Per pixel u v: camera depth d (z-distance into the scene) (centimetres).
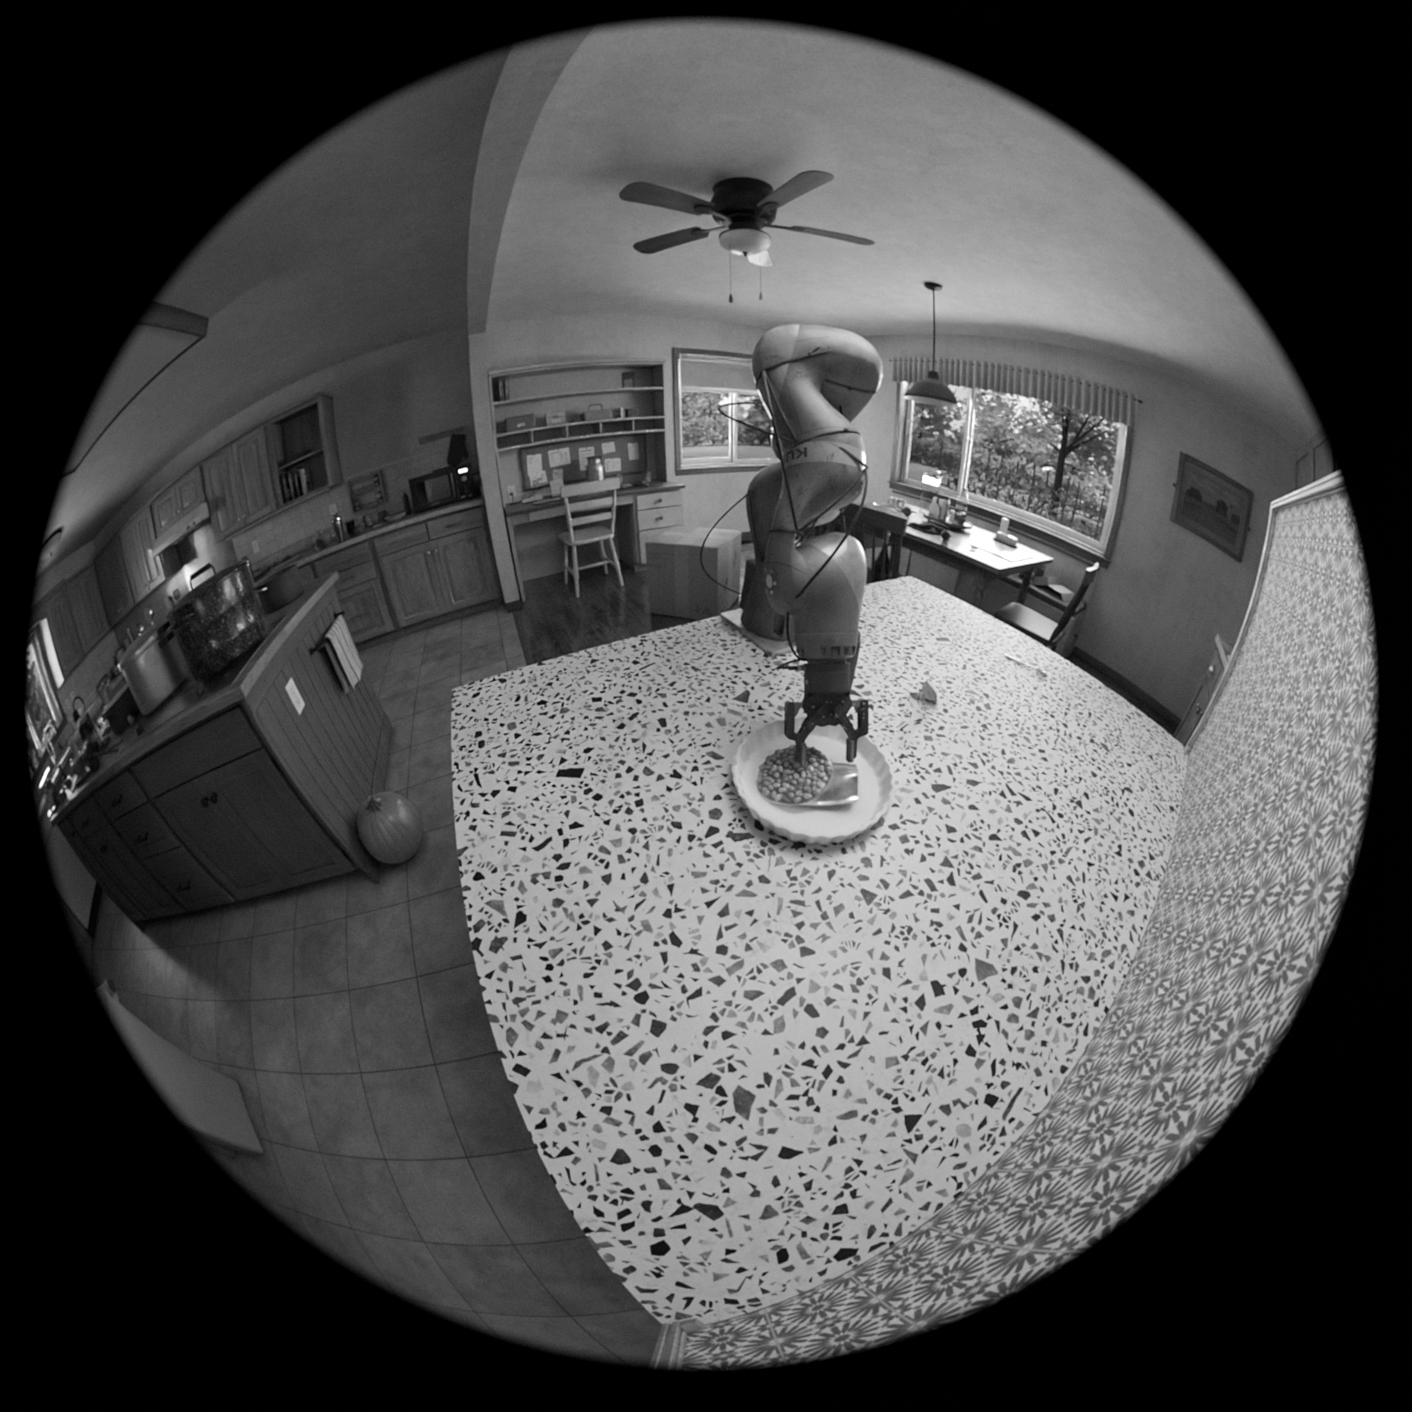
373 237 51.2
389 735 181.2
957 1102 25.2
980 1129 20.9
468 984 92.2
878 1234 12.4
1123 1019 21.1
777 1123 27.6
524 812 64.4
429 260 92.3
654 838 61.1
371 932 98.7
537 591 337.8
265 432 145.4
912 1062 31.3
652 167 62.1
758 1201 19.3
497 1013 37.2
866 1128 25.5
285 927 87.8
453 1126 53.6
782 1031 37.2
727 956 45.7
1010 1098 22.9
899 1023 35.9
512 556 315.1
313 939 88.8
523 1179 45.2
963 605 135.0
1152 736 71.1
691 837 61.2
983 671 98.0
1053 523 239.6
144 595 109.3
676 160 58.3
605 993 41.3
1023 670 98.6
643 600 311.0
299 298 59.4
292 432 175.3
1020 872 50.2
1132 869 43.8
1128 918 36.9
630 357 292.2
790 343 49.0
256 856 81.1
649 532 342.5
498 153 26.2
